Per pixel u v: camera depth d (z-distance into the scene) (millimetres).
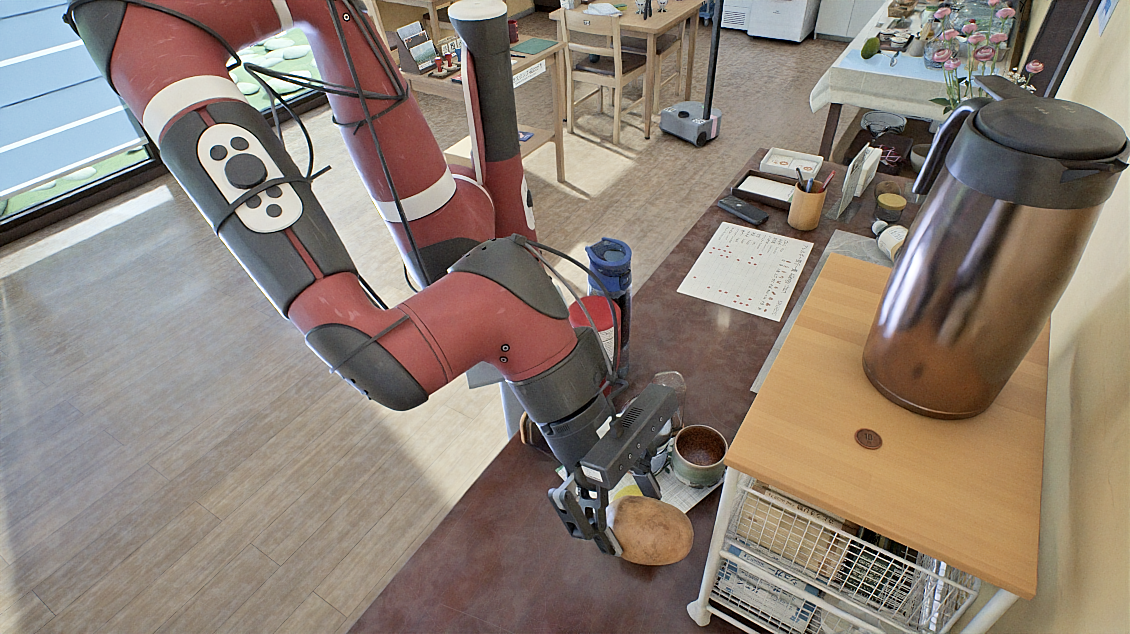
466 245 823
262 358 2599
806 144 3954
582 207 3453
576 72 3949
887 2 3603
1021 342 502
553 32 6023
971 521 491
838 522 608
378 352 499
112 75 531
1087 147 408
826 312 690
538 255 585
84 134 3517
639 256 3069
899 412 578
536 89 4869
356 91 644
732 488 573
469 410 2336
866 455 542
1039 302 473
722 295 1233
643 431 569
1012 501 503
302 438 2261
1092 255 707
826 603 605
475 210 888
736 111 4397
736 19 5758
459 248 816
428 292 540
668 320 1183
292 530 1975
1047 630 472
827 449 549
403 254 826
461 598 786
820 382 610
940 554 473
